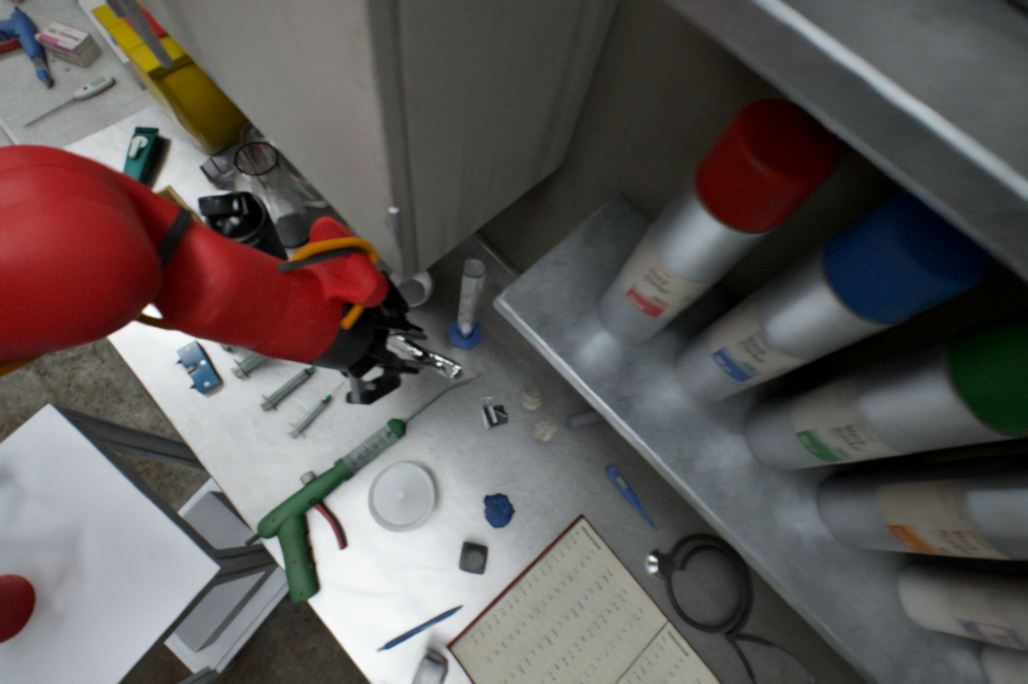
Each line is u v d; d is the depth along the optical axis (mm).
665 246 345
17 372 1605
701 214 301
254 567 906
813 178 254
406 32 258
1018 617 332
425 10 256
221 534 1290
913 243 246
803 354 335
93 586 699
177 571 719
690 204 307
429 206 418
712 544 807
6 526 712
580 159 560
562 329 475
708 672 725
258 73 423
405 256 459
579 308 486
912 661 403
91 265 212
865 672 401
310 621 1454
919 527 349
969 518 314
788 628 773
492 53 326
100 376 1633
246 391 804
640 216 536
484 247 869
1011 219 140
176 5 480
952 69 149
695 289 364
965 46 154
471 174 432
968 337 272
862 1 156
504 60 342
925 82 145
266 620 1441
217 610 1227
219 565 730
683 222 319
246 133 949
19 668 654
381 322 453
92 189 231
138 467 1547
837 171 360
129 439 947
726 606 774
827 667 759
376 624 707
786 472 450
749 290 497
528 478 810
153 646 690
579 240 515
